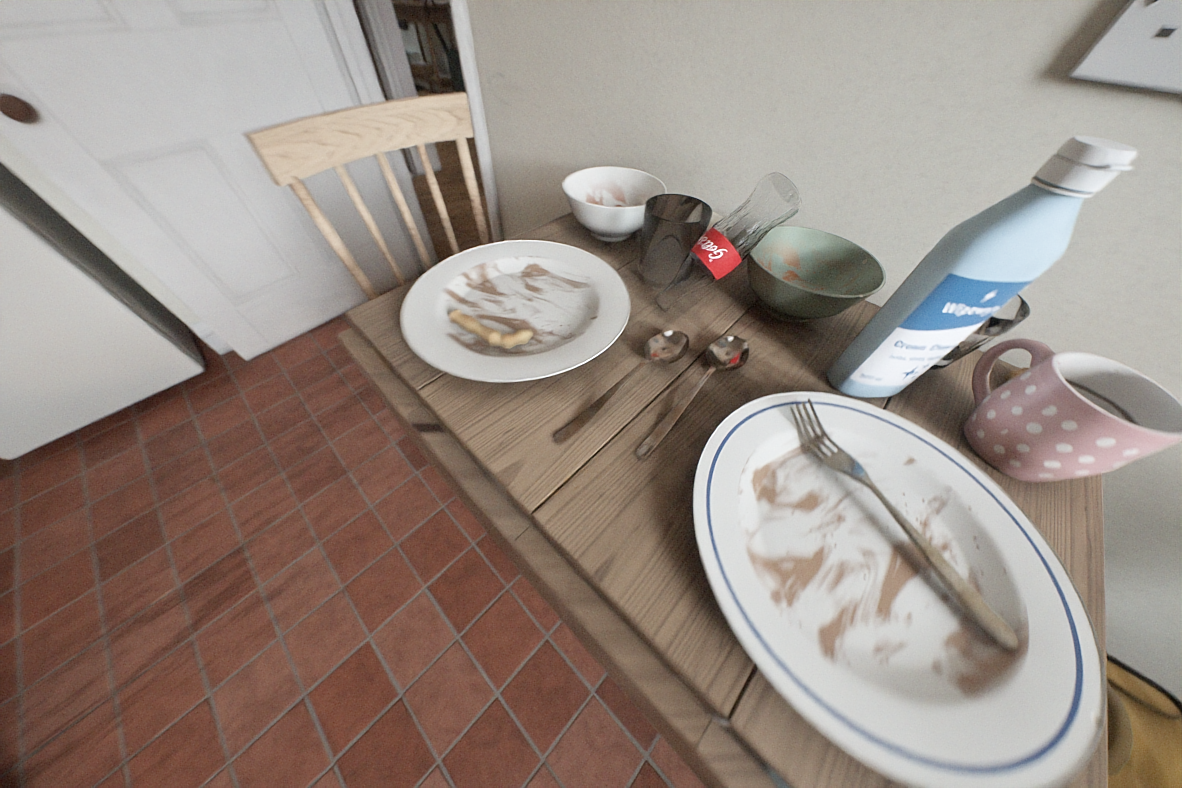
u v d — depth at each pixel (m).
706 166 0.504
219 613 0.835
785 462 0.287
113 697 0.731
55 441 1.117
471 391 0.336
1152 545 0.387
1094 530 0.263
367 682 0.764
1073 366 0.273
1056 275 0.329
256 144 0.488
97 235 0.999
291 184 0.546
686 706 0.213
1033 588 0.219
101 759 0.671
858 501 0.267
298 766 0.677
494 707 0.744
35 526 0.947
